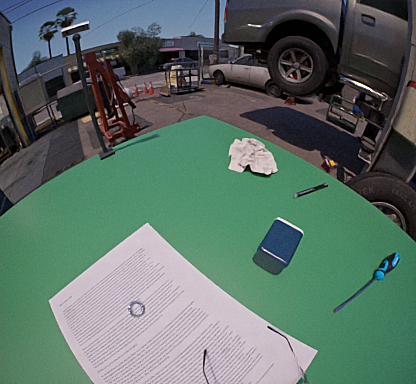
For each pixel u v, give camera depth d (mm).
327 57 1121
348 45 786
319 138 2526
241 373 150
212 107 3405
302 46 1142
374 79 810
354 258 271
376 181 618
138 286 249
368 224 332
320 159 2001
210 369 156
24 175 1798
